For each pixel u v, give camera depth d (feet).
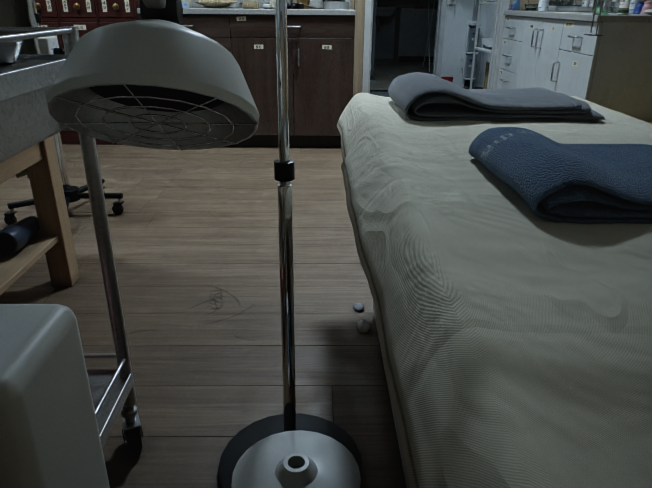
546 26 10.403
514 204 2.748
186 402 4.455
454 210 2.645
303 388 4.628
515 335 1.647
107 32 1.730
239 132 2.192
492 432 1.284
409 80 4.946
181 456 3.929
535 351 1.577
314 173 10.382
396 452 3.980
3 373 0.752
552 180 2.491
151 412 4.344
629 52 8.629
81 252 7.069
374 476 3.778
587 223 2.523
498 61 13.122
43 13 11.181
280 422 4.173
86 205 8.675
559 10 11.213
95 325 5.493
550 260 2.166
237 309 5.800
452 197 2.835
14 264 5.320
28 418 0.774
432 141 3.944
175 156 11.422
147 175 10.176
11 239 5.399
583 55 8.964
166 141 2.313
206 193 9.260
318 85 11.536
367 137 4.224
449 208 2.664
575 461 1.201
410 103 4.558
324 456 2.655
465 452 1.326
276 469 2.556
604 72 8.743
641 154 3.131
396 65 27.941
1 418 0.740
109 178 9.987
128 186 9.570
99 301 5.929
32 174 5.705
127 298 5.994
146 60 1.667
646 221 2.522
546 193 2.471
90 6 11.140
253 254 7.056
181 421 4.254
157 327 5.469
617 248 2.278
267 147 12.183
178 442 4.053
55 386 0.853
